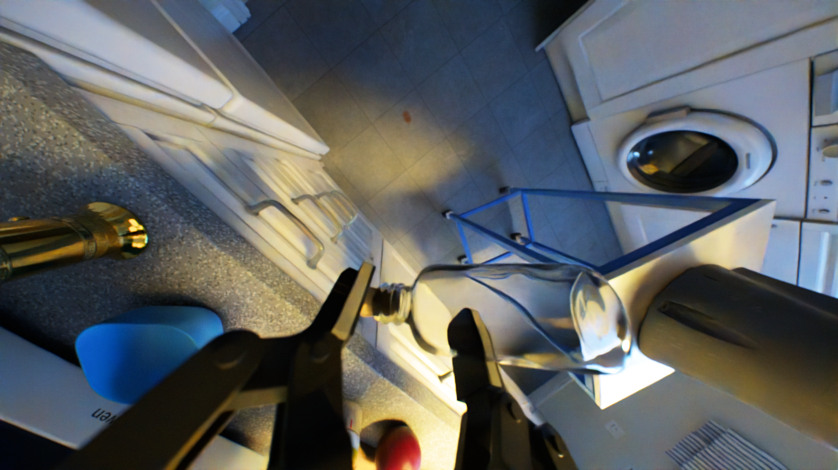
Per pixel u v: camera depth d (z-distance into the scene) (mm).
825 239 620
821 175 558
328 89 922
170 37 273
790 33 467
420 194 1124
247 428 259
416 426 311
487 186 1177
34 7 150
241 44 784
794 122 545
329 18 853
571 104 1103
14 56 149
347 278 80
